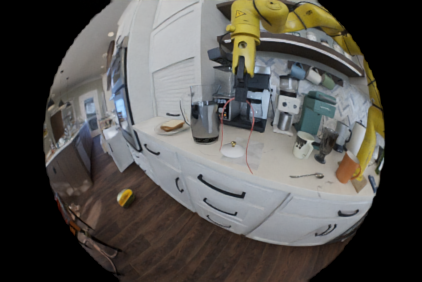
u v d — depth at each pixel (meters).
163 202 0.988
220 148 0.360
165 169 0.667
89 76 1.418
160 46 0.498
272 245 0.500
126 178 1.210
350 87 0.211
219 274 0.309
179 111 0.676
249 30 0.138
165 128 0.519
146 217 0.765
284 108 0.432
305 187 0.195
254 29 0.136
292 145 0.392
